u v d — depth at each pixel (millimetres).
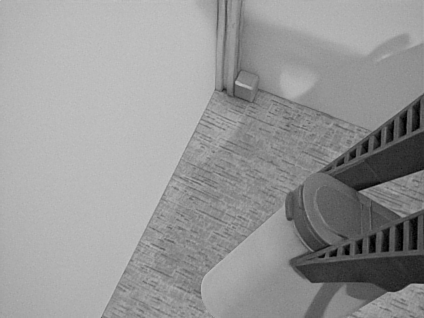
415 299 805
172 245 828
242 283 617
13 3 487
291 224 576
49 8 529
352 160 583
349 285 601
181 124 853
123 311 789
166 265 816
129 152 734
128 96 696
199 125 906
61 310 687
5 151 526
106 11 609
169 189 862
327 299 616
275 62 902
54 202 616
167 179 860
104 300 780
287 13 856
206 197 858
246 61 917
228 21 870
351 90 885
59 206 627
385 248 534
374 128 905
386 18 813
